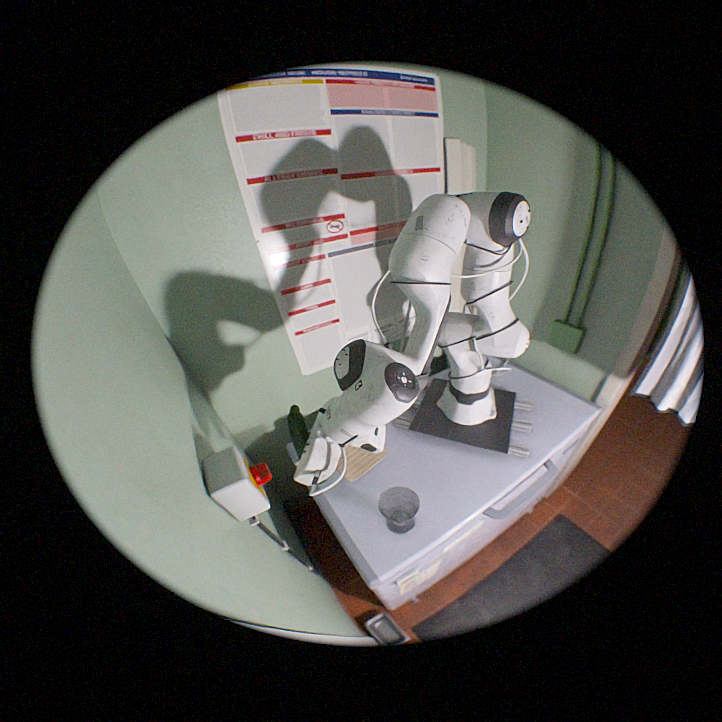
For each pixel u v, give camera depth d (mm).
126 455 251
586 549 1115
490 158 907
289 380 966
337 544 1328
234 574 322
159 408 409
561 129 664
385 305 1016
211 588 243
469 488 736
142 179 509
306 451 532
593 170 665
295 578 610
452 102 748
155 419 372
